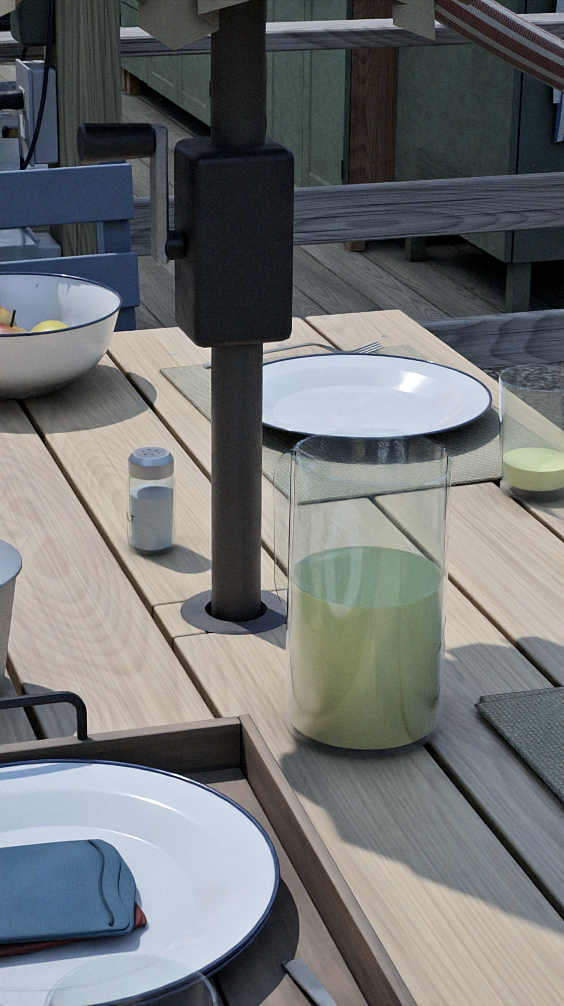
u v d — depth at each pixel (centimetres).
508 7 456.7
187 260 139.3
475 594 155.2
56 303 210.0
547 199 317.3
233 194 136.4
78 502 172.4
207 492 174.9
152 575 157.9
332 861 111.2
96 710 136.3
